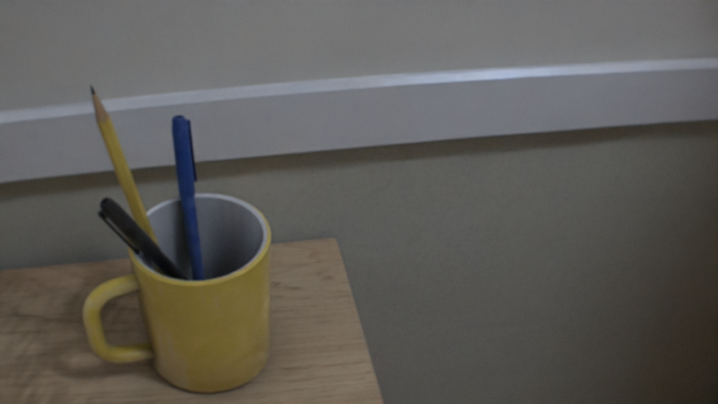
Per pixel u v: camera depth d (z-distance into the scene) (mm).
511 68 645
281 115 627
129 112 603
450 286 773
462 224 733
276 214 693
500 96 651
